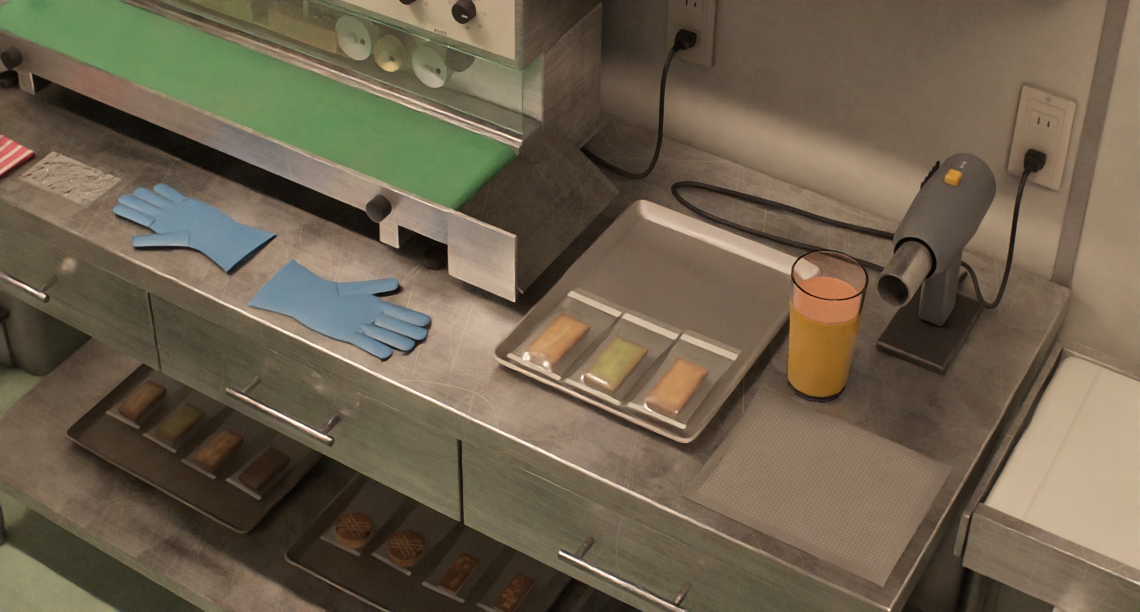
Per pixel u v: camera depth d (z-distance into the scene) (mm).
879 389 2002
